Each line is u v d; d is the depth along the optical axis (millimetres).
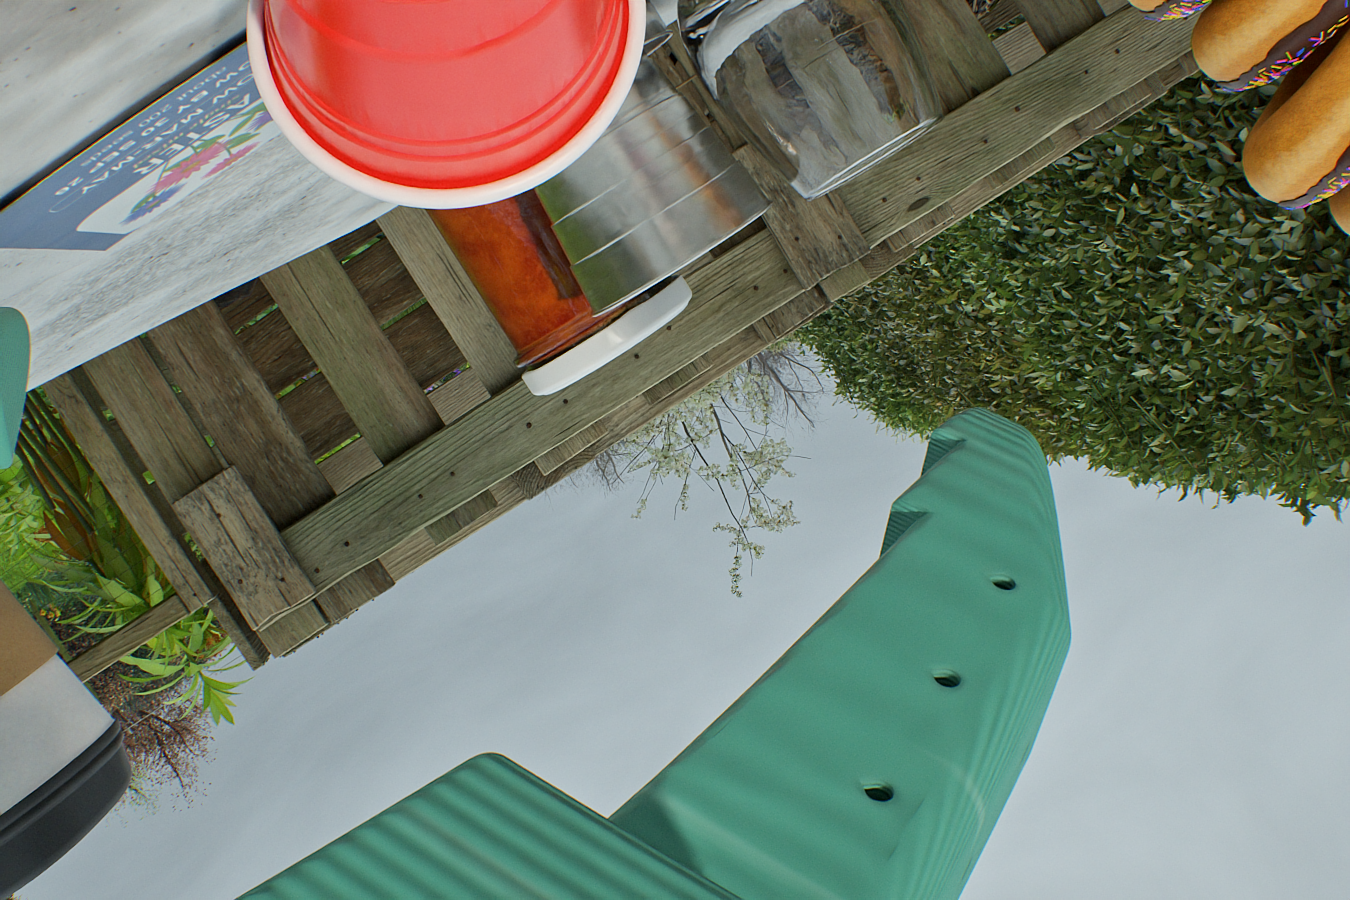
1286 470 5700
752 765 77
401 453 2235
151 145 283
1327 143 469
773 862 71
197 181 354
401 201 198
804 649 85
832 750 78
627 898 55
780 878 70
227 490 2176
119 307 489
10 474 3141
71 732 325
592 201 574
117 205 318
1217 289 5238
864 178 2224
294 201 520
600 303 593
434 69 166
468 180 199
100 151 264
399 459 2215
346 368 2216
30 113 222
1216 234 5211
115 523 2790
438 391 3027
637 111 573
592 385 2225
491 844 56
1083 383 7227
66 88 222
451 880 54
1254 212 4675
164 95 267
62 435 2675
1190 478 6484
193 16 231
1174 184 5066
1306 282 4567
